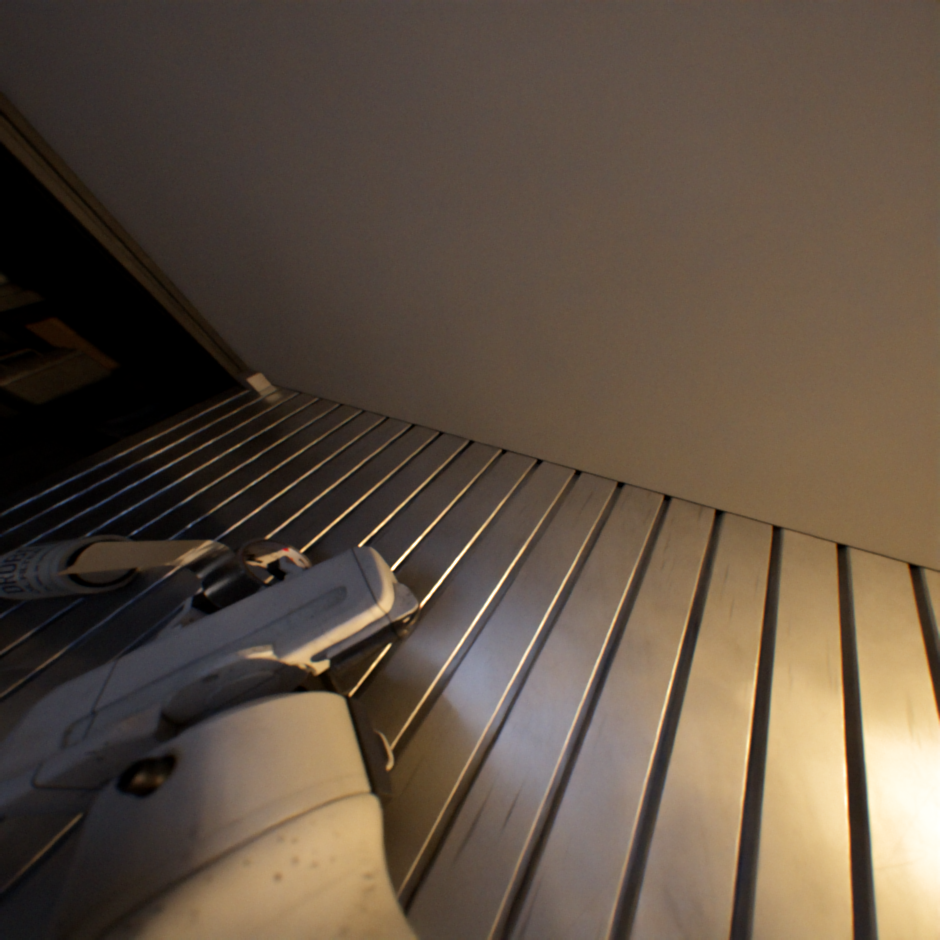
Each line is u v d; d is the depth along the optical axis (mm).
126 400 1153
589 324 235
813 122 125
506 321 264
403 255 254
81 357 1077
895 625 258
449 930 174
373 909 85
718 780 205
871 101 117
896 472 227
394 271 271
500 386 334
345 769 113
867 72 112
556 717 233
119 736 128
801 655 249
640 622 274
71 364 1062
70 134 302
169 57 208
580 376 278
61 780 123
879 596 274
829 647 251
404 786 214
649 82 134
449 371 350
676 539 325
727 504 333
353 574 198
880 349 174
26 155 319
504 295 245
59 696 161
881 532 277
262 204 273
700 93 131
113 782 102
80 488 446
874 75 112
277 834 88
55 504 428
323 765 109
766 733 219
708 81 128
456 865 189
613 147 154
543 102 152
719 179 148
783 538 318
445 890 183
